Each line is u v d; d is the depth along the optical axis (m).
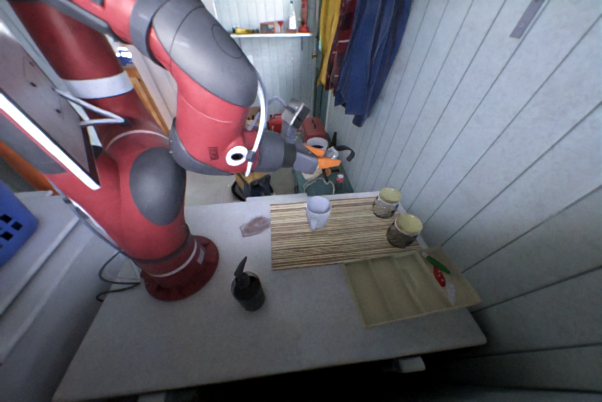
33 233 0.589
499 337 0.480
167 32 0.165
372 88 0.876
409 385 0.752
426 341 0.462
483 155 0.484
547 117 0.363
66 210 0.654
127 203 0.343
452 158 0.569
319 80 1.454
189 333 0.474
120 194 0.338
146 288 0.537
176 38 0.169
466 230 0.544
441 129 0.600
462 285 0.487
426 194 0.684
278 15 2.058
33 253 0.546
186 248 0.486
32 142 0.241
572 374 0.358
